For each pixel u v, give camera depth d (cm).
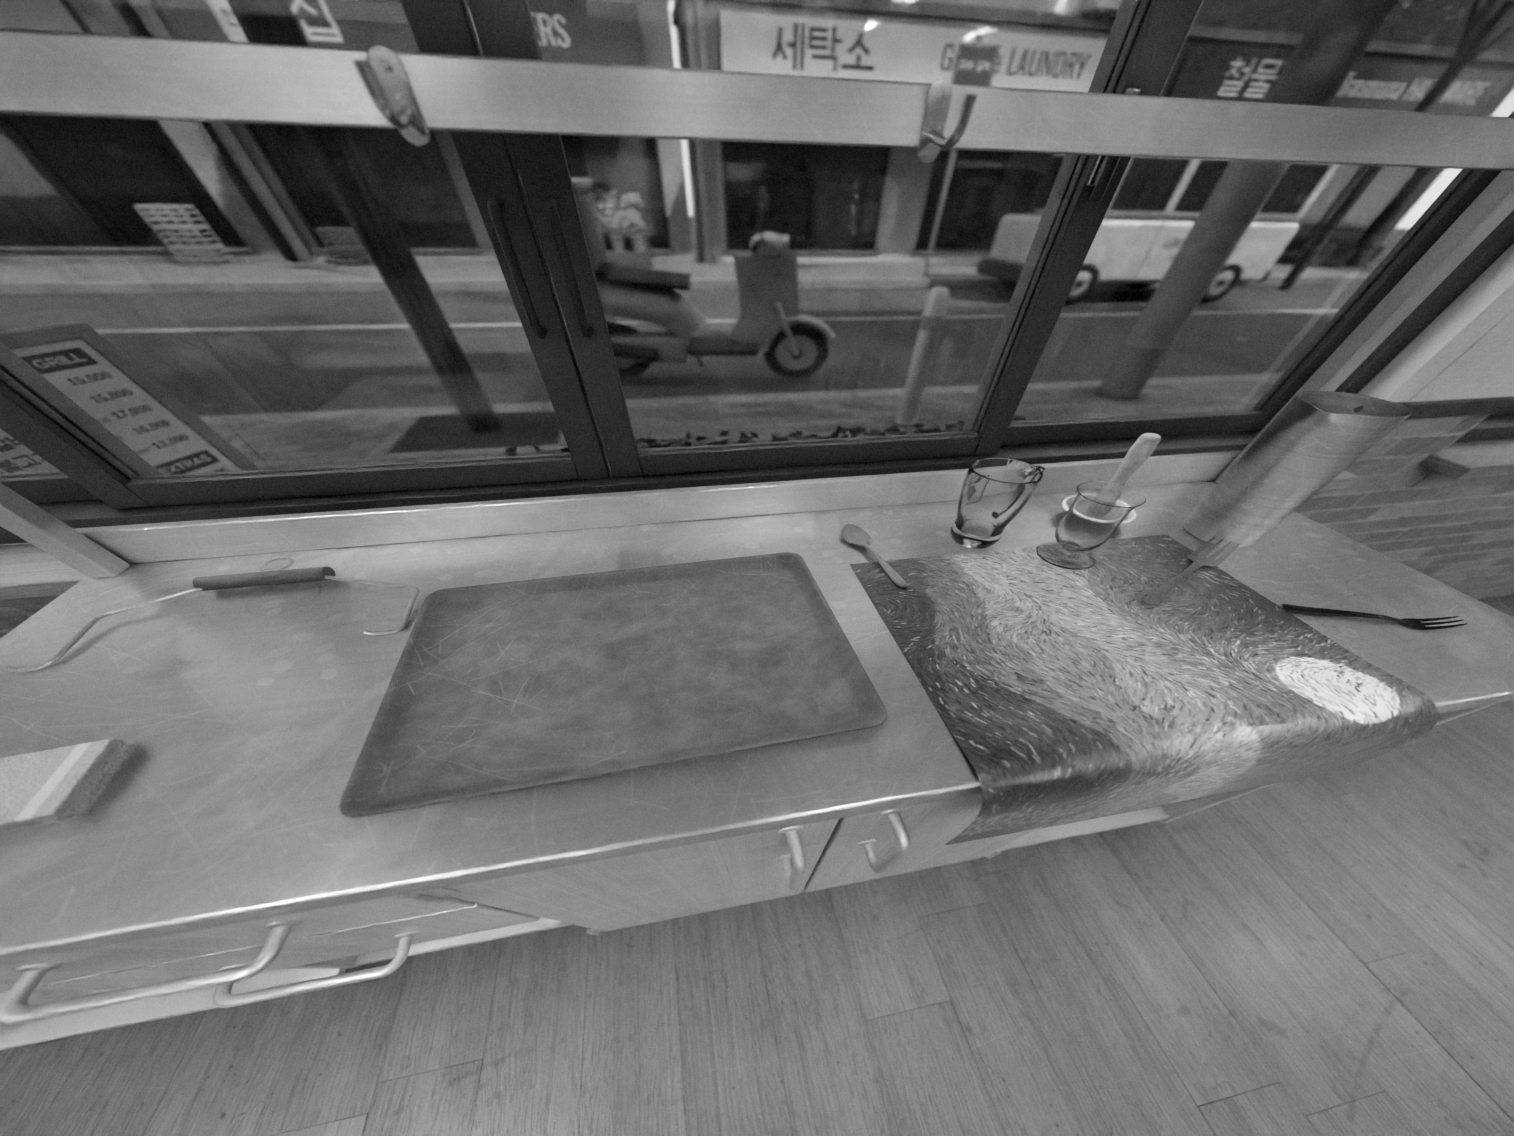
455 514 60.8
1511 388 90.7
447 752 39.6
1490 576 162.2
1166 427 96.2
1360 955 93.4
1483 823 113.9
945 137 36.8
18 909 30.9
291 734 41.0
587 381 66.4
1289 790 119.3
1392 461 102.3
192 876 32.5
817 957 91.6
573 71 32.8
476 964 89.9
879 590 57.0
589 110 34.3
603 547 63.1
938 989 88.3
